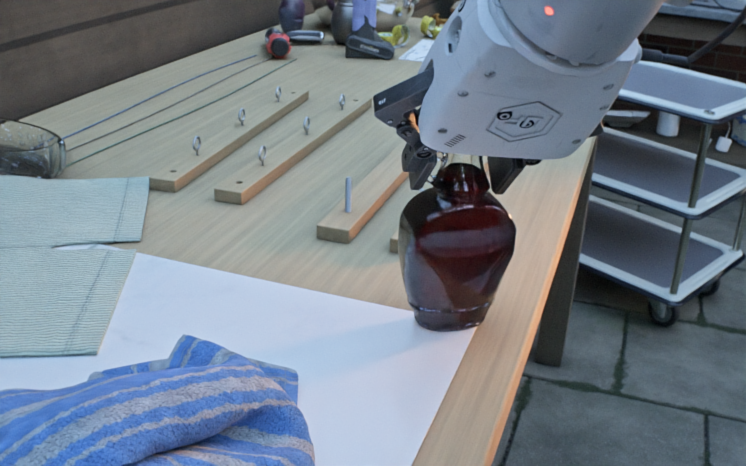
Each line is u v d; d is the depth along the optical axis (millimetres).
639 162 2277
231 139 916
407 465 432
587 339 2119
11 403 381
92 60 1202
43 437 346
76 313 563
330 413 473
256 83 1223
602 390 1900
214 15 1523
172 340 542
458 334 559
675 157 2335
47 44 1098
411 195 806
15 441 347
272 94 1163
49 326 545
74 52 1158
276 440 415
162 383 392
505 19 360
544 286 634
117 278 614
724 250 2320
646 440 1725
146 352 527
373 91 1193
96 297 585
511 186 838
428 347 543
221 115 1056
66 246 672
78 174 840
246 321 568
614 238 2389
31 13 1054
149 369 462
